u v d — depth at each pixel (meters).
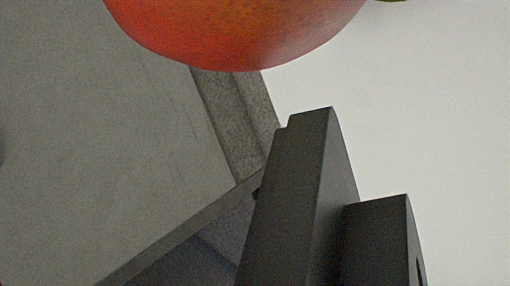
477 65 0.276
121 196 1.628
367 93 0.325
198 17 0.221
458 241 0.327
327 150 0.079
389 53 0.305
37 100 1.500
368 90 0.324
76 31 1.555
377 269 0.070
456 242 0.328
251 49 0.237
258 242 0.065
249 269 0.064
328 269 0.068
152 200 1.680
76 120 1.557
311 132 0.082
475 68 0.278
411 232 0.079
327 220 0.072
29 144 1.489
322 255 0.066
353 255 0.073
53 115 1.523
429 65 0.293
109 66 1.608
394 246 0.072
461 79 0.285
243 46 0.235
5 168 1.455
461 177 0.309
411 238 0.077
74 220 1.554
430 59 0.291
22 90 1.478
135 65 1.650
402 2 0.288
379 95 0.321
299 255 0.062
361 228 0.077
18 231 1.472
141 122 1.661
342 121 0.345
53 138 1.523
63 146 1.538
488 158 0.293
